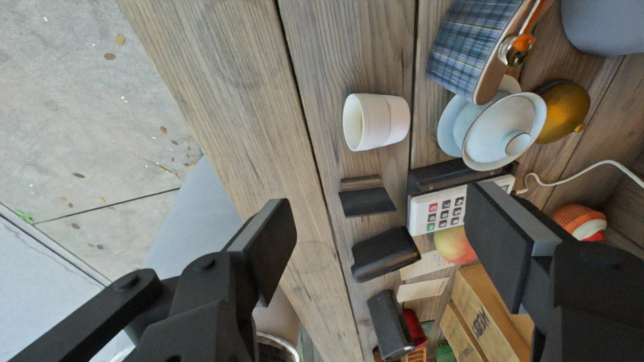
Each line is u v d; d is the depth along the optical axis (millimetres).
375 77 297
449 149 348
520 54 191
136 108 1063
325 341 773
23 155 1119
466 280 581
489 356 573
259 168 352
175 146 1191
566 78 332
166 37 244
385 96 281
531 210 71
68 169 1189
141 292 59
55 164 1165
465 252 434
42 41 883
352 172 380
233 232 696
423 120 341
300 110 309
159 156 1212
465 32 232
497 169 355
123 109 1058
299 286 557
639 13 232
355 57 280
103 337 51
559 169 439
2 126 1034
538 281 53
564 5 269
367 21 260
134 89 1017
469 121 283
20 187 1211
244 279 69
